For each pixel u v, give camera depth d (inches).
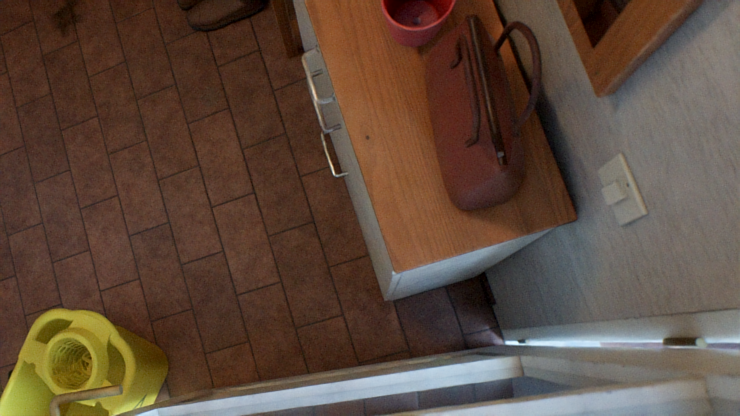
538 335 56.51
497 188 34.51
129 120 87.79
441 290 73.63
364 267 76.46
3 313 90.70
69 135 90.38
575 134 35.14
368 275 76.23
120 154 87.67
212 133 83.96
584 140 34.24
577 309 43.91
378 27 41.37
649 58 25.77
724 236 24.57
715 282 26.18
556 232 43.18
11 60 94.60
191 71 85.74
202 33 85.82
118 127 88.19
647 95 26.78
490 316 71.83
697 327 28.91
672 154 26.33
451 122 35.23
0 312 90.86
